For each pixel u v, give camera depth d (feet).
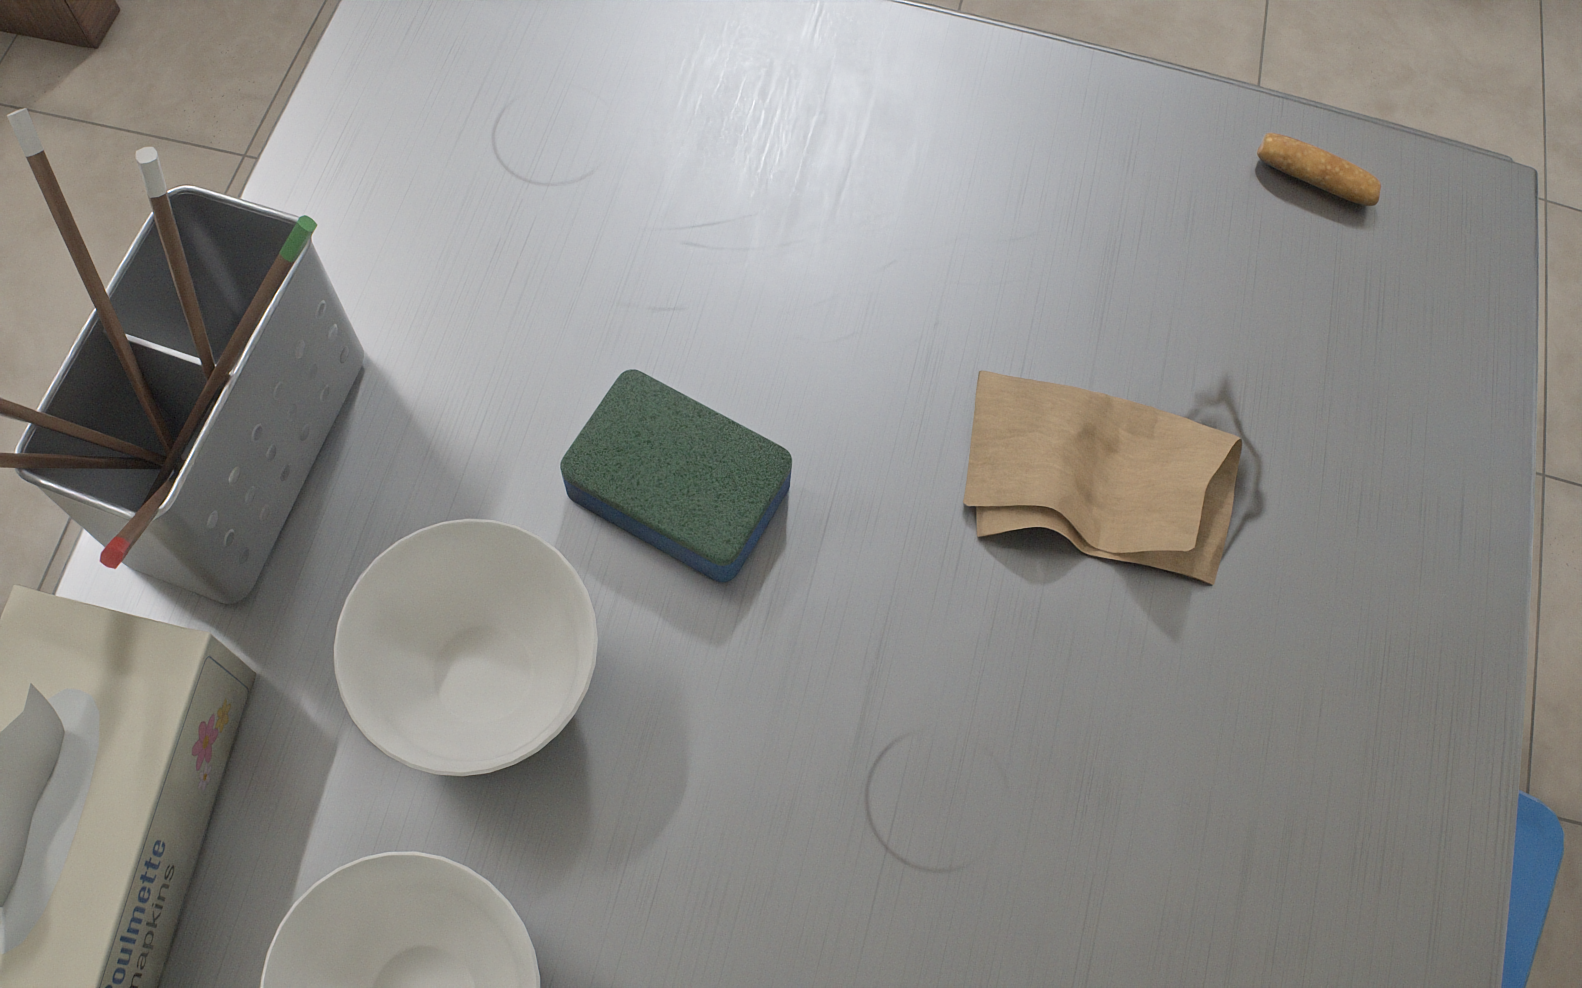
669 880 1.994
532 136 2.484
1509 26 5.896
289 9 5.687
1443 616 2.184
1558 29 5.907
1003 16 5.772
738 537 2.088
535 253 2.389
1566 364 5.220
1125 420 2.279
